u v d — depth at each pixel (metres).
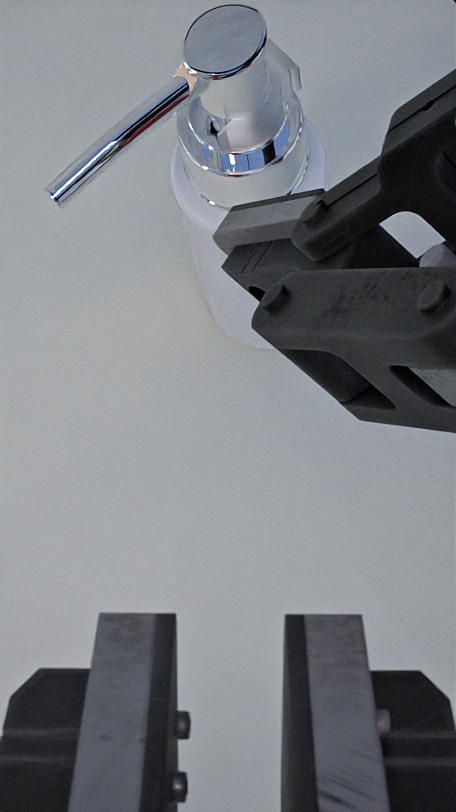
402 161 0.263
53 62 0.505
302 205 0.294
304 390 0.470
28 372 0.478
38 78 0.504
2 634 0.458
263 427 0.468
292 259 0.293
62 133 0.498
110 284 0.483
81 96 0.501
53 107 0.501
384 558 0.455
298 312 0.263
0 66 0.506
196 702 0.448
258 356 0.474
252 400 0.470
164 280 0.482
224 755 0.444
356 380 0.274
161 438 0.469
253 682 0.448
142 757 0.127
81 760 0.126
